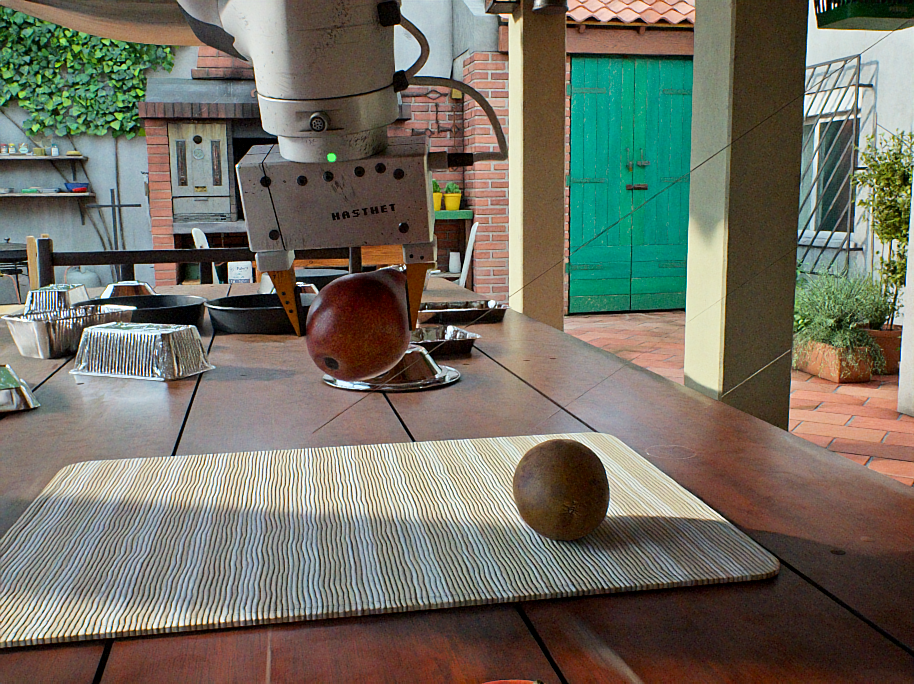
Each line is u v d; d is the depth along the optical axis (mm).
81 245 7715
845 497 772
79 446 960
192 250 3124
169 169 6970
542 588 589
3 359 1486
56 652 524
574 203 7693
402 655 514
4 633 536
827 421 4165
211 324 1873
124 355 1328
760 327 2119
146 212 7020
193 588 595
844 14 1952
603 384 1240
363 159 504
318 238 525
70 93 7457
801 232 6253
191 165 7012
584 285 7820
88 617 555
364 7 463
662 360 5733
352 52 467
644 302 7962
